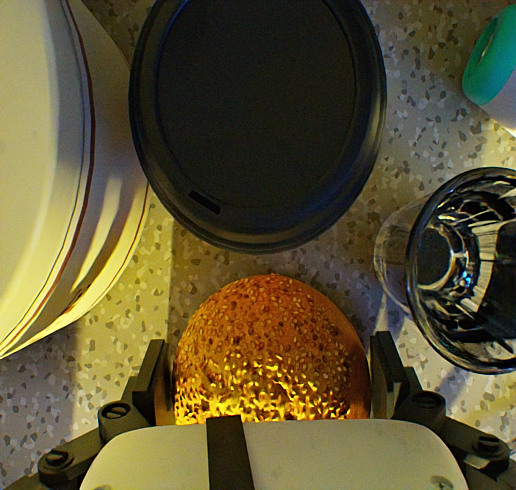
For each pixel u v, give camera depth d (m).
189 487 0.157
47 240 0.148
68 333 0.267
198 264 0.265
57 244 0.156
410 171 0.262
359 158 0.156
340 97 0.158
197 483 0.158
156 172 0.157
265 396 0.229
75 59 0.160
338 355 0.236
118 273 0.253
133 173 0.222
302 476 0.158
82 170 0.163
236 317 0.236
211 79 0.158
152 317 0.266
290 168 0.158
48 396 0.268
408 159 0.262
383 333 0.247
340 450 0.169
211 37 0.159
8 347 0.178
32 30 0.140
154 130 0.156
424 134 0.262
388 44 0.262
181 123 0.158
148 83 0.156
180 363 0.244
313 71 0.158
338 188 0.156
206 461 0.167
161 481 0.161
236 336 0.233
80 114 0.159
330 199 0.156
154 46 0.156
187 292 0.266
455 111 0.261
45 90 0.140
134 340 0.266
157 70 0.157
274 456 0.167
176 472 0.164
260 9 0.158
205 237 0.169
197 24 0.159
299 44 0.158
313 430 0.181
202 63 0.158
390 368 0.222
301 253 0.264
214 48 0.158
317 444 0.173
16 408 0.268
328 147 0.158
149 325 0.266
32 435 0.268
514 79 0.219
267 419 0.229
